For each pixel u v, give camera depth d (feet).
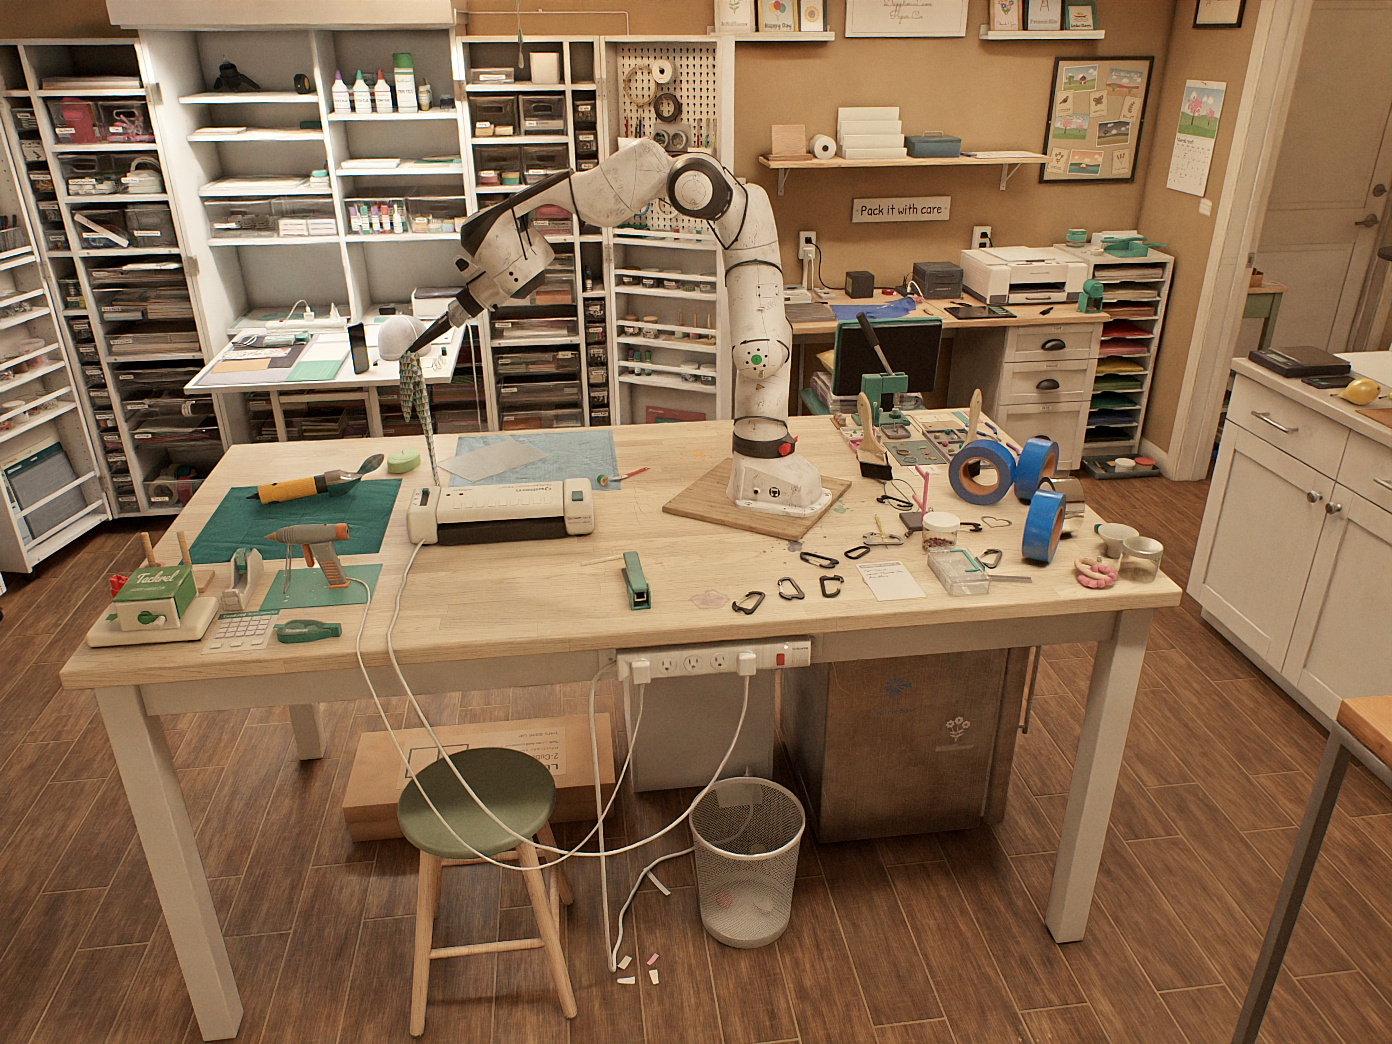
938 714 7.755
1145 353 15.104
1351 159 15.842
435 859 6.394
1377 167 15.946
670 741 8.717
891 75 14.100
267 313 13.883
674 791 8.906
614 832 8.455
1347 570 8.965
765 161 13.875
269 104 13.171
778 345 6.405
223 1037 6.711
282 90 13.123
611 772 8.551
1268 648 10.030
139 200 11.833
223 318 13.123
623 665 5.797
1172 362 14.803
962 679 7.643
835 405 13.035
